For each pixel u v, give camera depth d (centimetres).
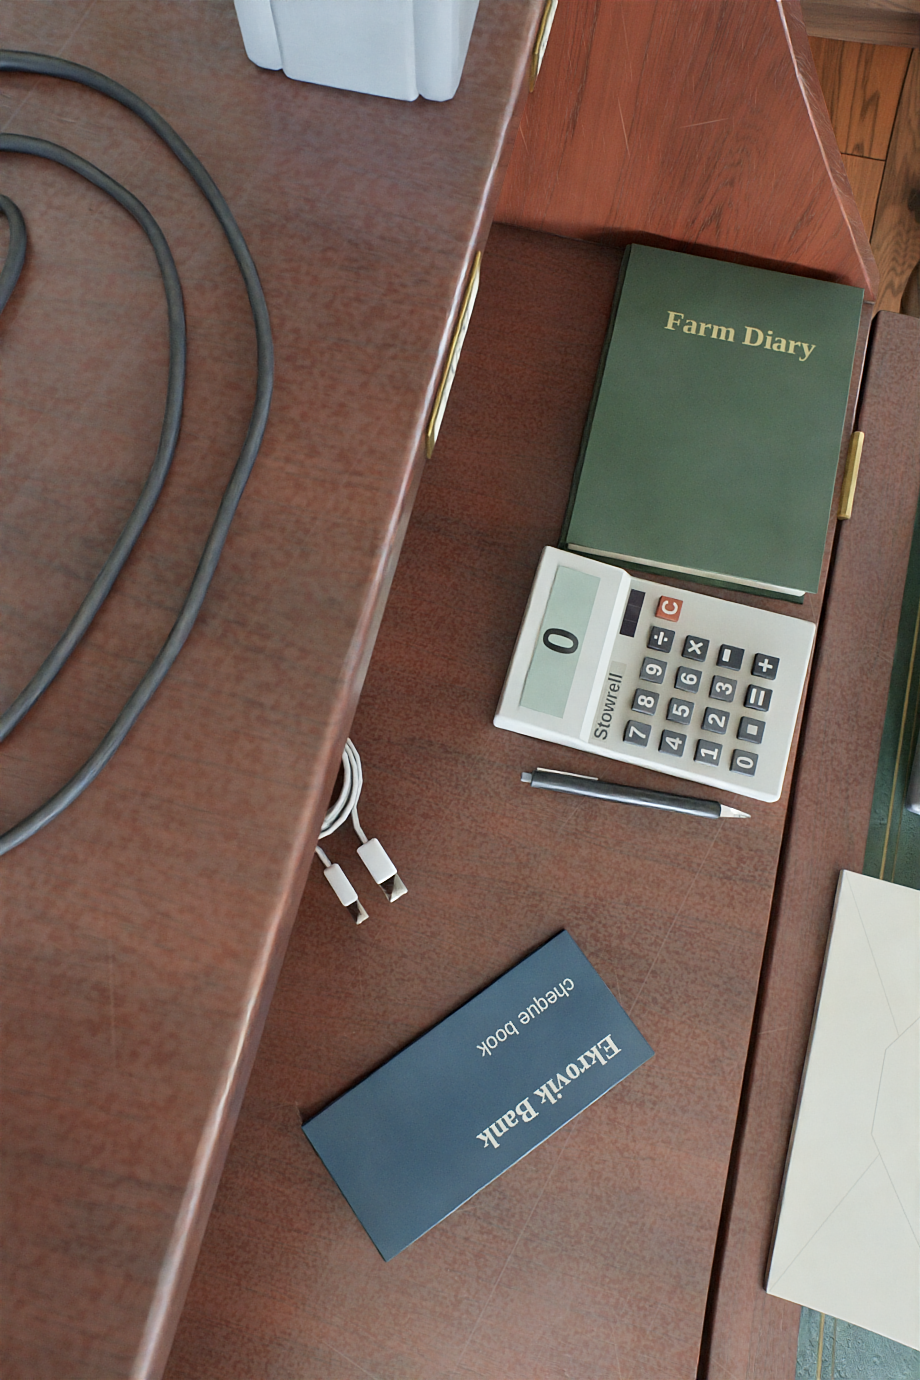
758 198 53.1
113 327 22.8
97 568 21.3
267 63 24.0
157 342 22.7
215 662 20.8
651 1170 46.9
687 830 50.9
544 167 54.7
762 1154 47.1
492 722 52.2
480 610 53.8
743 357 55.4
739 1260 46.0
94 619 21.0
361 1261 45.9
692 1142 47.2
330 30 22.7
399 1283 45.6
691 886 50.2
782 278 56.7
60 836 19.9
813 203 52.5
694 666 51.7
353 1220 46.3
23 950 19.3
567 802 51.2
